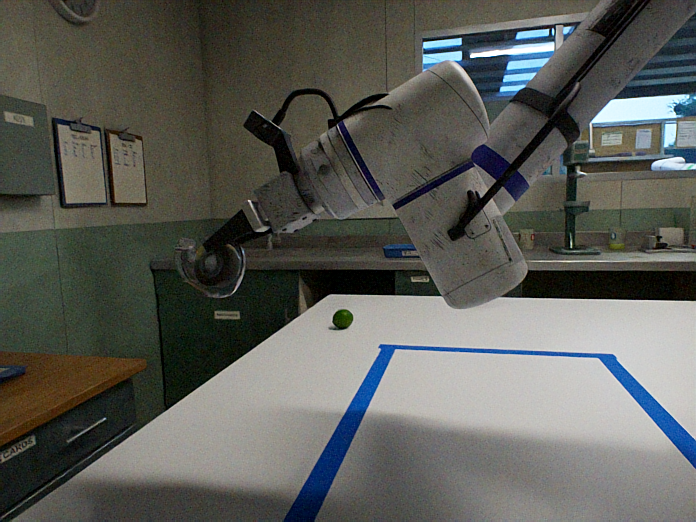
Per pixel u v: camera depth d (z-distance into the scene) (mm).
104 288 1937
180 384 2292
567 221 2125
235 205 2753
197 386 2271
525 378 874
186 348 2259
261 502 529
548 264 1810
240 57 2633
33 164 1509
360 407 769
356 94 2512
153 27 2252
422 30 2396
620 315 1320
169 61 2378
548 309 1416
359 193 501
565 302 1505
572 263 1790
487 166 605
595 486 541
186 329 2245
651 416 709
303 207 512
